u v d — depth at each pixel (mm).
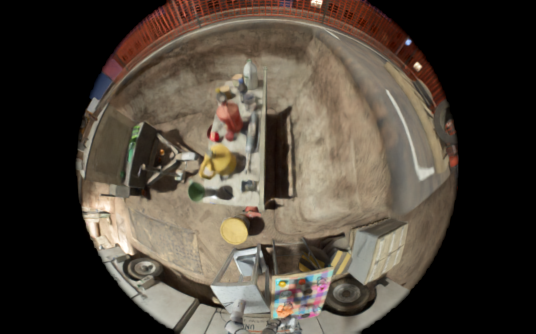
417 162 251
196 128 1766
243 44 979
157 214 1374
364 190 485
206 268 1201
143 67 722
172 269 1105
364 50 580
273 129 1754
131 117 1493
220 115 626
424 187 219
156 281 596
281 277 591
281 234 1389
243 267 1047
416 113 363
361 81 429
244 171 763
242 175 757
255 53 1144
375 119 415
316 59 905
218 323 364
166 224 1342
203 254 1268
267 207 1481
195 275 1135
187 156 1100
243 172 761
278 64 1301
